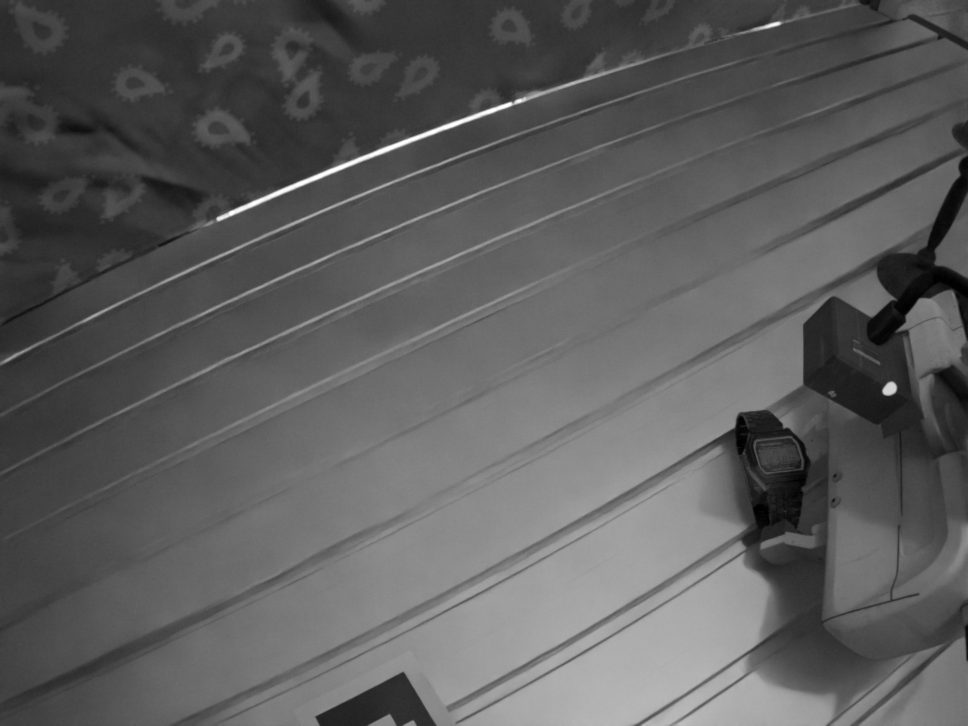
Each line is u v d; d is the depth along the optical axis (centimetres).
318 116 55.6
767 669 32.6
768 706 31.5
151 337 50.1
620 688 33.0
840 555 28.3
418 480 41.1
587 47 63.5
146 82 45.9
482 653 34.7
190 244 56.0
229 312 50.8
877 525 27.6
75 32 40.4
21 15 37.4
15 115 42.1
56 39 40.0
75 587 38.9
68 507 41.9
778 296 47.3
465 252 52.4
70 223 50.6
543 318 47.7
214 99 49.8
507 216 54.3
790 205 52.9
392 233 54.9
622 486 39.8
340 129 57.7
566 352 47.4
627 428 42.0
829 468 32.5
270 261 53.7
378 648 35.3
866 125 59.3
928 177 54.3
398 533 39.2
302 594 37.4
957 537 22.9
